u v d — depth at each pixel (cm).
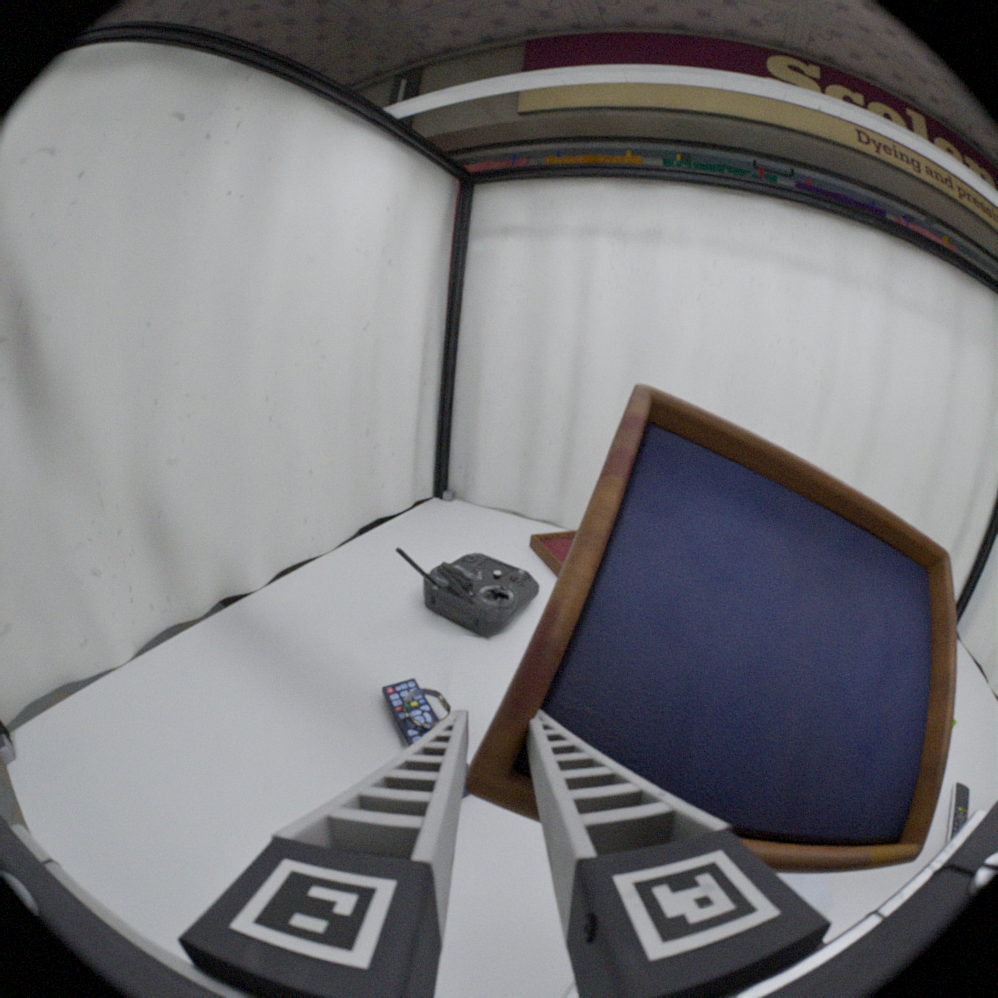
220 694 41.5
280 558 71.5
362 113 50.2
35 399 24.4
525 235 89.6
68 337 26.3
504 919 22.3
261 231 47.1
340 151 53.7
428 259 87.3
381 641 58.5
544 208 84.5
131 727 31.1
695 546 12.9
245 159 39.1
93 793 20.0
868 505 12.9
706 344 79.2
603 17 52.6
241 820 26.6
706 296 75.7
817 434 73.0
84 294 26.4
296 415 67.9
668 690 10.4
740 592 12.0
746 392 77.6
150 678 39.5
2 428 20.9
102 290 29.0
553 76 40.7
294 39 56.4
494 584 67.3
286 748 37.0
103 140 17.2
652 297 80.9
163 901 13.7
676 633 11.3
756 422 78.0
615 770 5.6
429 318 96.5
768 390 74.9
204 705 39.0
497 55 74.2
